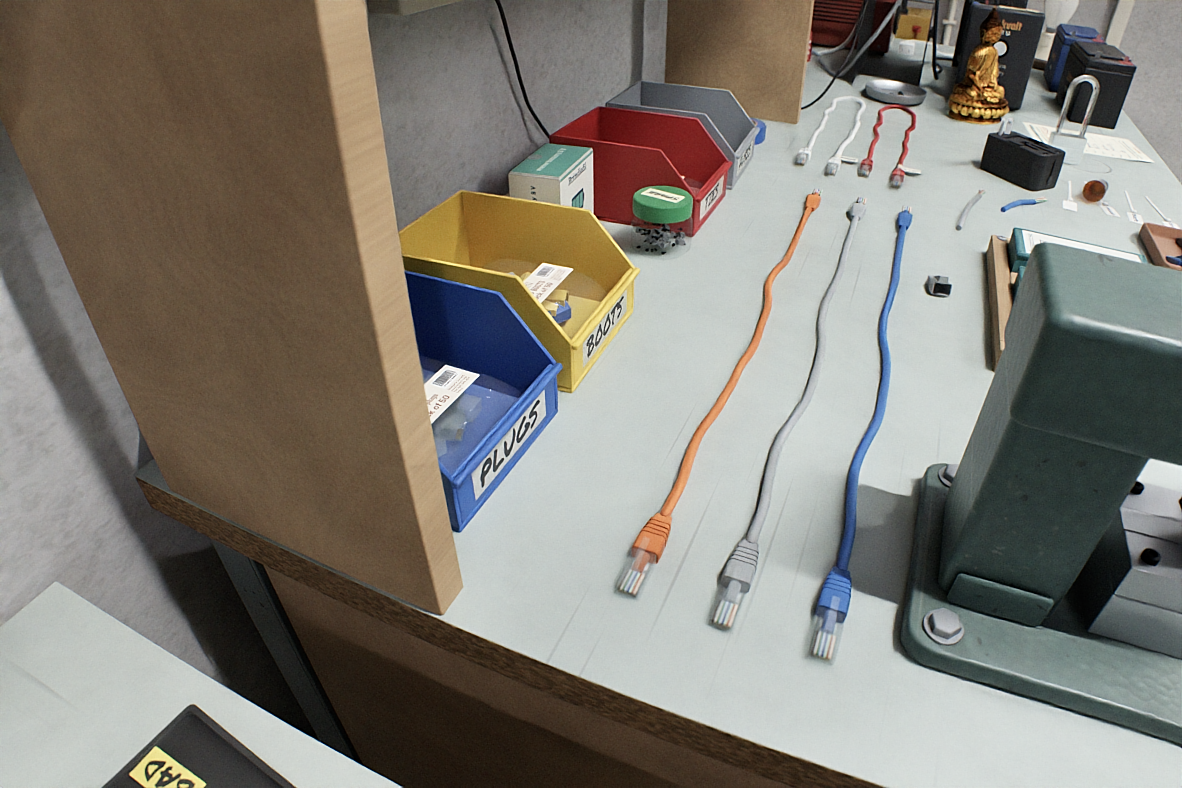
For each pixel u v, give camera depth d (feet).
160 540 1.287
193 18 0.566
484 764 1.290
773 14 2.598
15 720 0.880
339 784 0.837
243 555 1.196
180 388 0.932
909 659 0.911
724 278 1.746
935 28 3.283
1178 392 0.659
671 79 2.908
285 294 0.720
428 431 0.827
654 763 1.005
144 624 1.286
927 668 0.899
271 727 0.894
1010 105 3.106
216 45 0.573
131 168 0.715
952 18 6.383
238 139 0.625
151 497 1.203
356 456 0.831
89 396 1.086
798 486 1.177
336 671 1.334
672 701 0.872
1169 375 0.654
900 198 2.195
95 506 1.138
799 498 1.155
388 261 0.682
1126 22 5.782
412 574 0.936
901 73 3.685
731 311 1.621
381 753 1.529
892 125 2.853
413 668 1.159
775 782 0.903
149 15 0.584
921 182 2.319
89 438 1.102
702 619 0.971
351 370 0.743
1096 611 0.871
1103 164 2.590
